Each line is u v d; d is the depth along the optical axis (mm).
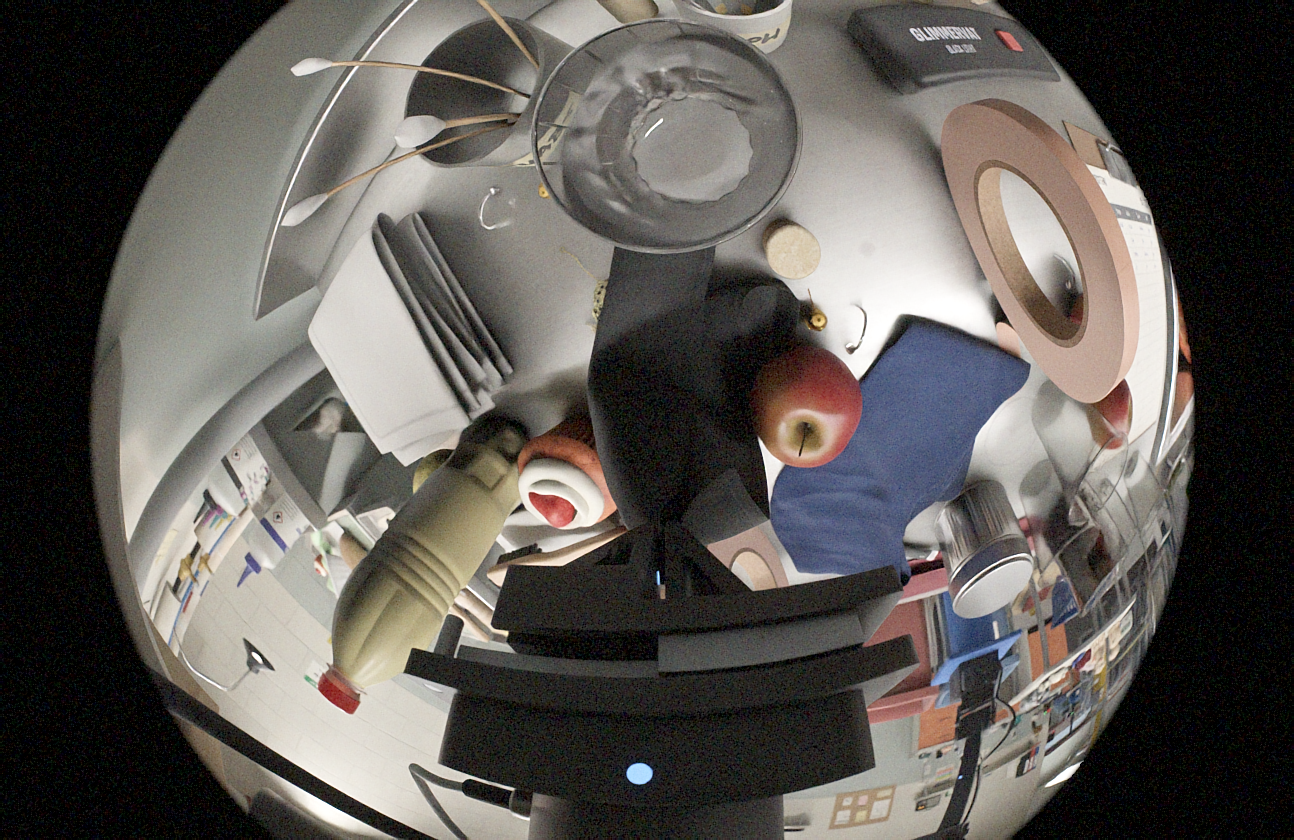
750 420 206
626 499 159
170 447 140
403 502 405
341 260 246
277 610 1115
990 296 137
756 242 173
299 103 62
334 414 822
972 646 394
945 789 1035
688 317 197
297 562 1359
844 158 131
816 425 163
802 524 271
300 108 67
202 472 170
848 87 104
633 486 158
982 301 141
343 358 239
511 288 226
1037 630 1443
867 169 130
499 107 142
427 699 1727
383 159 177
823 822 1582
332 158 127
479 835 1270
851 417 157
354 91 85
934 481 202
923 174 118
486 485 249
